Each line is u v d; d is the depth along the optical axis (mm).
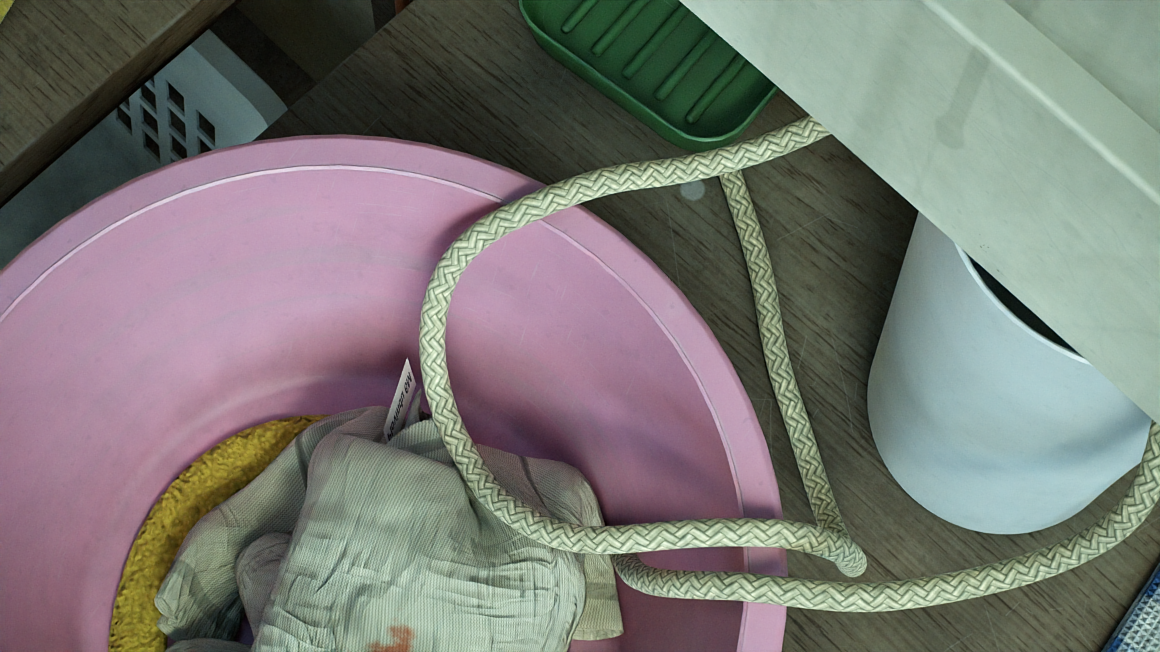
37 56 896
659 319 763
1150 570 847
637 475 807
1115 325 316
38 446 798
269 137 906
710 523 724
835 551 743
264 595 790
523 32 925
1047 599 843
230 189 783
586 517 809
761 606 728
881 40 309
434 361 793
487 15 927
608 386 804
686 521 727
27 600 800
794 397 860
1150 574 847
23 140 882
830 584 715
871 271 890
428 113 911
